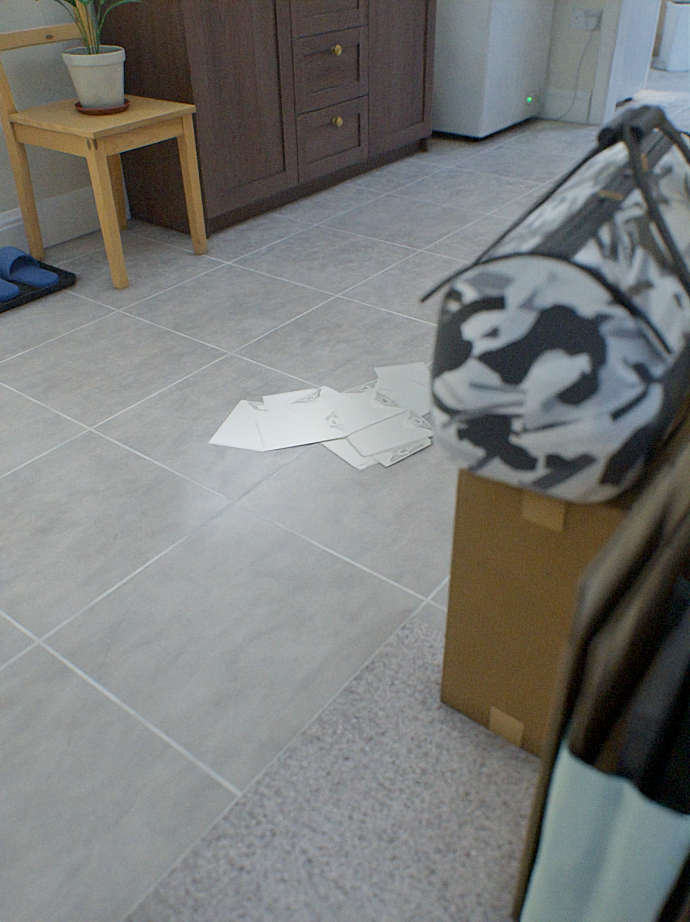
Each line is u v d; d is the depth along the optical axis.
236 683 1.191
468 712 1.125
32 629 1.287
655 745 0.738
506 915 0.914
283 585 1.358
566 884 0.758
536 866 0.801
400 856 0.973
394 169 3.387
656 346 0.692
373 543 1.442
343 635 1.264
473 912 0.918
